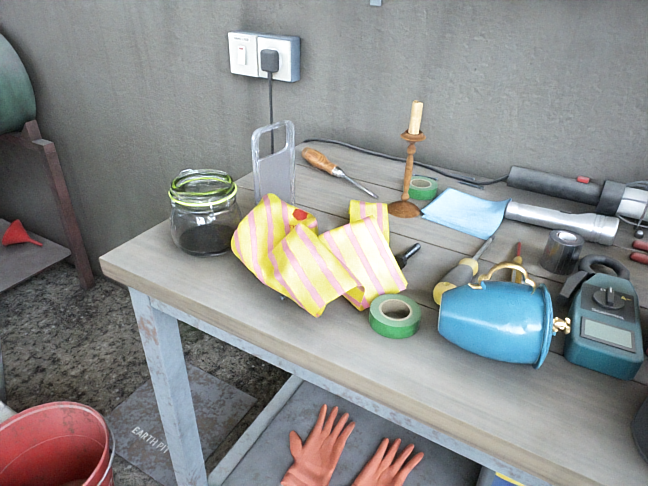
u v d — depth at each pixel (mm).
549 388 502
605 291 585
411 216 808
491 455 467
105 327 1784
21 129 1695
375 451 1175
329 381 576
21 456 1163
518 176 850
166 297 642
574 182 816
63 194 1745
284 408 1277
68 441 1216
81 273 1925
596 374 520
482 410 476
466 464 1152
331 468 1122
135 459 1332
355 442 1195
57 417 1177
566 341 543
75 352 1674
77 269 1927
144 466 1315
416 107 726
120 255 693
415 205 830
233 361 1655
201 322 662
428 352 542
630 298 582
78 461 1250
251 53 1071
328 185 909
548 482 445
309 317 588
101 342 1718
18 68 1539
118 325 1795
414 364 526
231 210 657
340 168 928
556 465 431
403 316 593
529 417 470
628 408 482
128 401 1497
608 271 687
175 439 903
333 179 932
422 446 1190
